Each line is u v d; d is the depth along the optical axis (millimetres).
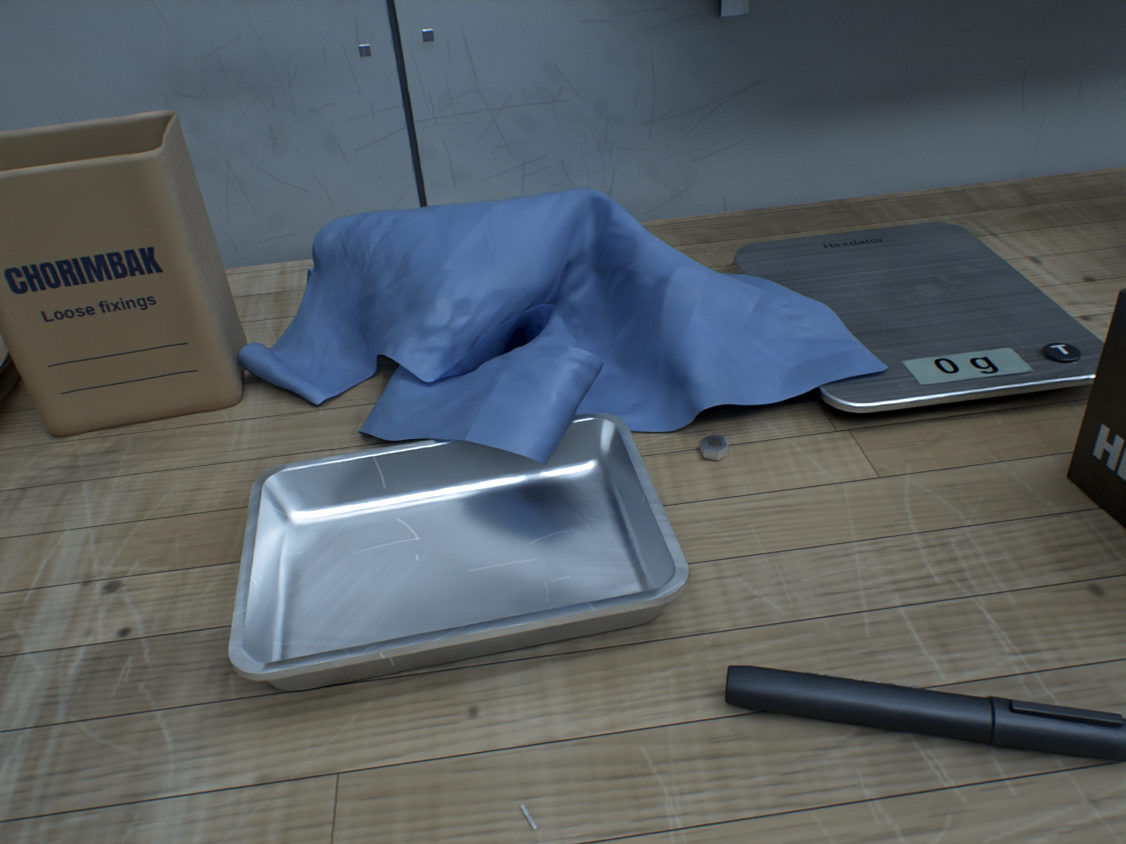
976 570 388
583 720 341
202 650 382
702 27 648
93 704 363
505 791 319
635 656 364
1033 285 548
